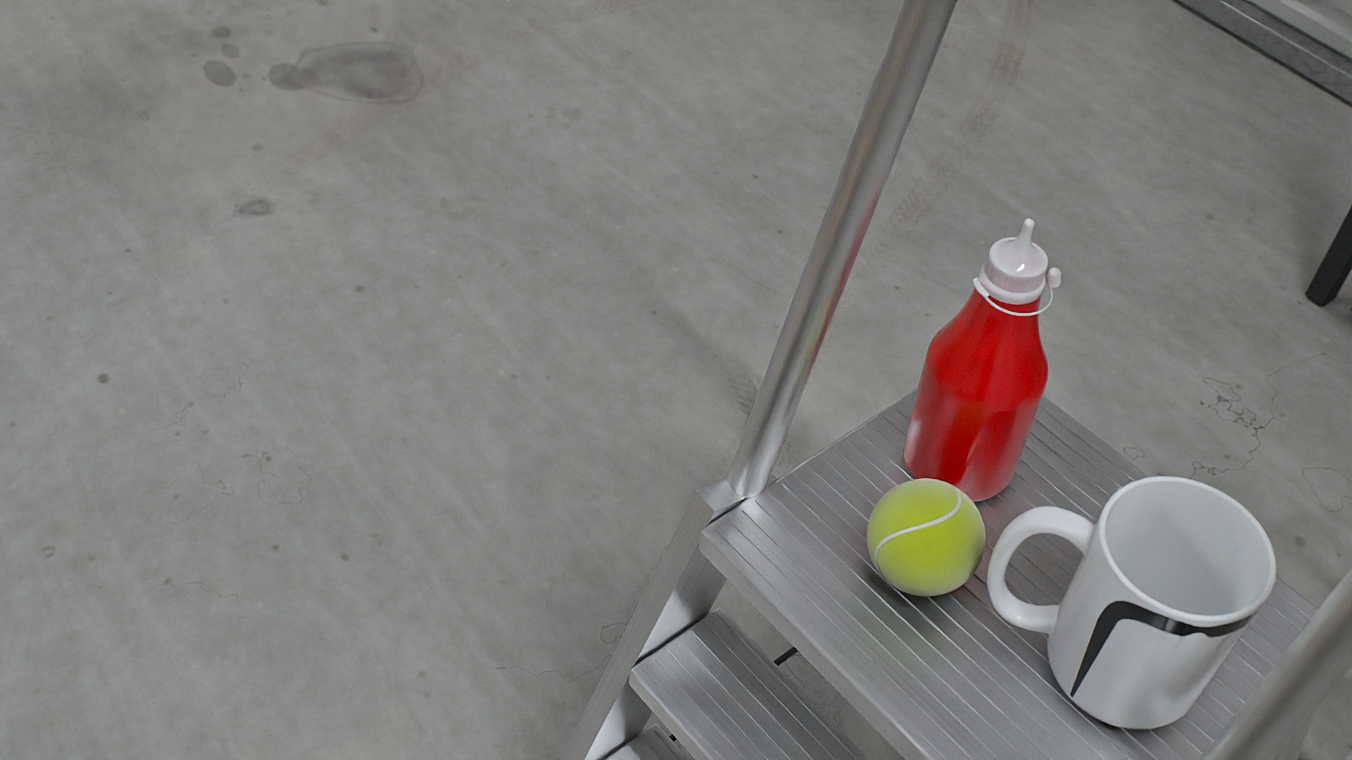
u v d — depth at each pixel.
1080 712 0.712
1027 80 2.029
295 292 1.656
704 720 0.847
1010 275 0.688
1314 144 1.951
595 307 1.659
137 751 1.236
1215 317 1.691
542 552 1.407
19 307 1.620
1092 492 0.814
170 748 1.240
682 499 1.462
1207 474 1.515
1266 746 0.582
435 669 1.308
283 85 1.946
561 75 1.988
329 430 1.508
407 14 2.083
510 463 1.487
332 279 1.674
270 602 1.352
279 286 1.662
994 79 2.027
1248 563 0.662
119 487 1.442
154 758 1.232
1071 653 0.690
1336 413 1.587
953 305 1.687
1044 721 0.707
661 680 0.865
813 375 1.595
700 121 1.925
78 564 1.373
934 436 0.772
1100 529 0.647
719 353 1.614
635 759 0.969
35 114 1.878
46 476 1.448
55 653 1.302
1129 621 0.637
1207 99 2.016
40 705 1.263
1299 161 1.921
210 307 1.632
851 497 0.804
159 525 1.410
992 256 0.696
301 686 1.290
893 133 0.655
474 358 1.592
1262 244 1.792
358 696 1.285
